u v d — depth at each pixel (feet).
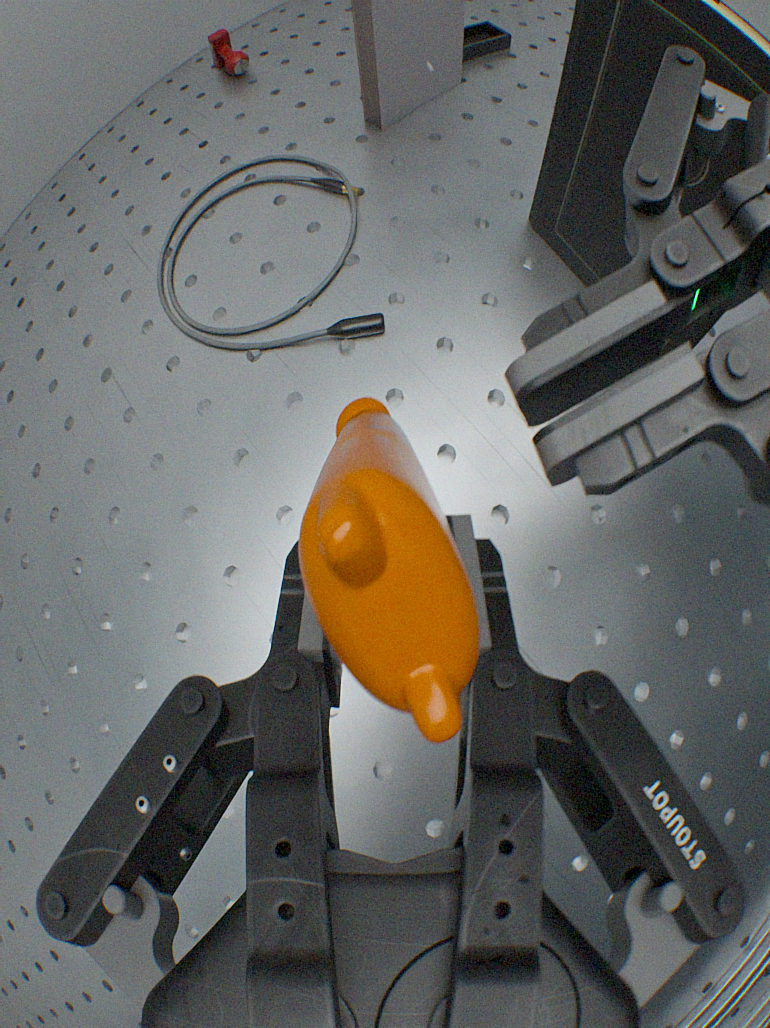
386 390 1.040
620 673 0.878
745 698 0.820
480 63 1.285
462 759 0.297
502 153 1.168
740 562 0.887
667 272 0.229
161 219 1.227
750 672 0.831
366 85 1.087
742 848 0.731
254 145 1.257
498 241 1.099
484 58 1.293
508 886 0.172
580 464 0.268
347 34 1.387
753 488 0.243
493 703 0.259
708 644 0.862
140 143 1.347
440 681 0.200
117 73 1.267
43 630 1.004
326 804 0.240
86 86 1.201
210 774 0.292
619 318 0.248
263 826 0.199
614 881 0.220
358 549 0.175
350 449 0.262
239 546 1.001
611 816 0.247
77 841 0.192
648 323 0.239
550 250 1.084
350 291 1.100
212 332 1.100
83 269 1.229
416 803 0.867
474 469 0.990
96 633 0.991
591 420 0.254
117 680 0.965
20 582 1.037
